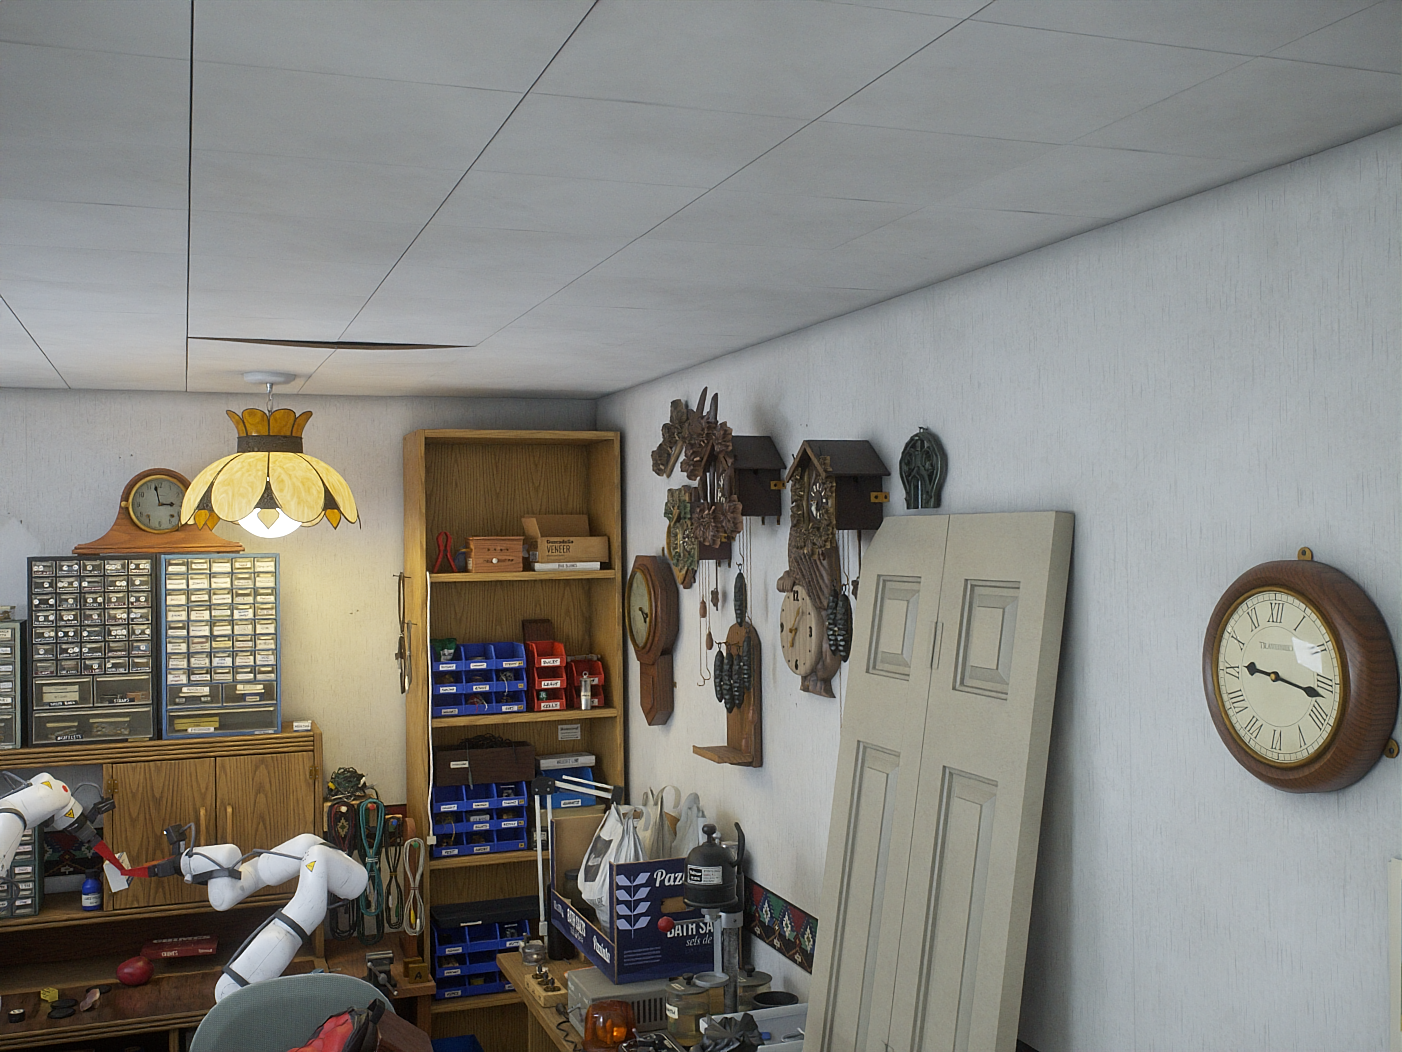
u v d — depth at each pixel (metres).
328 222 1.920
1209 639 1.737
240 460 3.532
